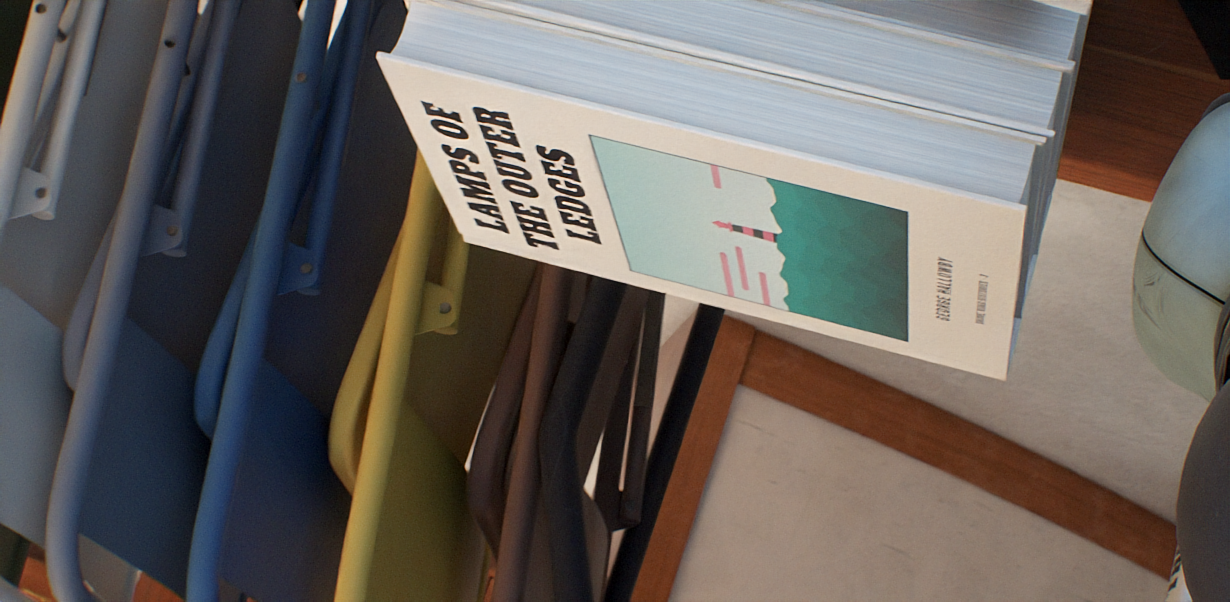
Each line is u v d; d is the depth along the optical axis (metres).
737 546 3.358
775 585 3.360
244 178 1.707
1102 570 3.598
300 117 1.498
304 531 1.541
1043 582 3.539
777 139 0.722
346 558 1.374
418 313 1.444
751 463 3.401
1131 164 0.892
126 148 1.724
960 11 0.736
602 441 1.846
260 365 1.439
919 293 0.787
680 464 3.354
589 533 1.538
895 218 0.732
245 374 1.428
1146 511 3.655
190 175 1.515
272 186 1.479
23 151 1.515
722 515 3.365
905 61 0.727
